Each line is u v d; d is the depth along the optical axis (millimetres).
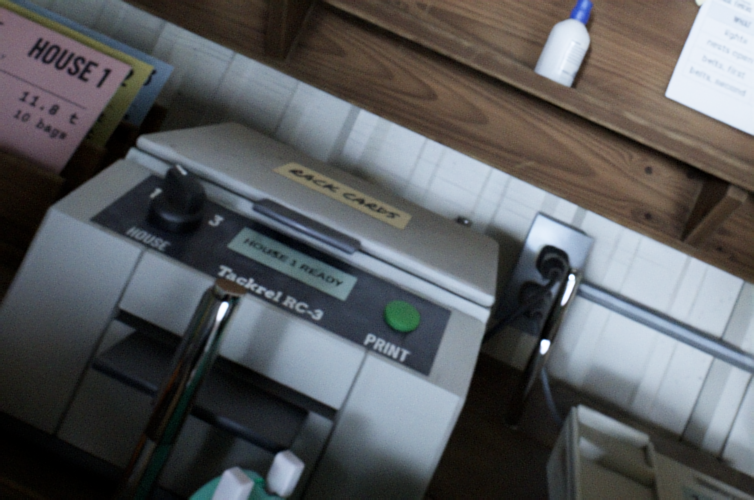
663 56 808
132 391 364
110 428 362
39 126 573
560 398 732
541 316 717
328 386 365
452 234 529
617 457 526
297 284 390
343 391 364
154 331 373
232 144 506
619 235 823
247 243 403
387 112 801
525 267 753
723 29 810
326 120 836
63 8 848
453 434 570
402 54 807
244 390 356
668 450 722
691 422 803
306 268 403
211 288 303
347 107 838
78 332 367
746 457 779
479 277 450
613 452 528
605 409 755
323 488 360
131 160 431
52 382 364
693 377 810
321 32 809
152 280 369
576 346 809
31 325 367
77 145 572
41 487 350
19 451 366
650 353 810
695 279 817
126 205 394
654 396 805
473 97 803
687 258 822
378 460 361
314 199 460
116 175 413
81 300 368
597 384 809
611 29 811
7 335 366
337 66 806
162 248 377
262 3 812
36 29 601
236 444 362
